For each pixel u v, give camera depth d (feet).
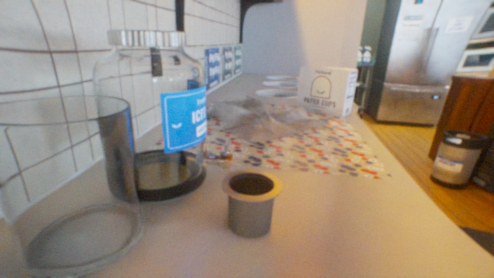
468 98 7.858
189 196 1.503
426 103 12.492
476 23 11.289
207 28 4.081
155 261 1.058
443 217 1.397
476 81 7.676
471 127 7.696
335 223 1.322
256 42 7.010
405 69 12.148
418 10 11.332
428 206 1.485
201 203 1.443
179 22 2.990
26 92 1.349
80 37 1.634
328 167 1.907
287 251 1.135
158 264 1.044
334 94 3.176
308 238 1.214
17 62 1.305
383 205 1.482
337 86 3.130
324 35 6.701
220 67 5.044
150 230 1.228
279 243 1.178
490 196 7.237
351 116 3.273
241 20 6.462
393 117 12.944
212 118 2.975
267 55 7.076
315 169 1.869
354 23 6.503
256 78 6.272
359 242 1.199
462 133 7.563
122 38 1.190
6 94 1.276
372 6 13.458
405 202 1.516
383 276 1.025
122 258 1.064
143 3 2.295
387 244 1.190
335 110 3.218
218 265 1.052
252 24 6.878
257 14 6.780
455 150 7.146
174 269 1.025
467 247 1.212
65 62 1.542
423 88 12.296
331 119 3.105
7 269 1.039
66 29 1.535
